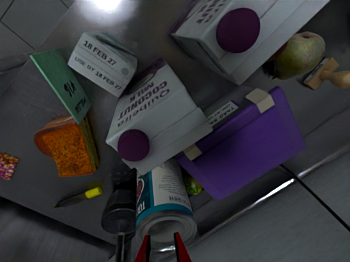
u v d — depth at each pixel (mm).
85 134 344
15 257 395
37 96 333
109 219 395
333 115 445
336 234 337
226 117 321
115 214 390
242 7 136
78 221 504
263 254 391
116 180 452
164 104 165
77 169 359
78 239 524
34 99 334
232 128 296
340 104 432
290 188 438
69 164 353
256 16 129
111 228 409
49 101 340
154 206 295
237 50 138
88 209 487
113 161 423
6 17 938
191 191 433
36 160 395
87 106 328
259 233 421
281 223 405
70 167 354
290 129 313
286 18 143
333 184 387
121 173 443
